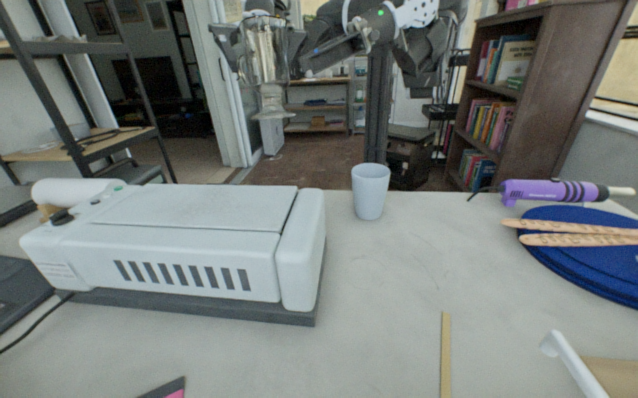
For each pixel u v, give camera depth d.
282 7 0.562
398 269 0.430
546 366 0.291
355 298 0.385
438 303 0.369
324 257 0.447
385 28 0.388
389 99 0.802
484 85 1.549
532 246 0.439
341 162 2.776
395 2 0.406
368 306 0.372
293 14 3.339
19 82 0.916
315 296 0.338
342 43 0.362
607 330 0.322
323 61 0.376
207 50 2.291
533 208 0.525
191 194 0.430
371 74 0.761
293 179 2.475
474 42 1.690
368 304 0.375
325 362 0.308
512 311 0.352
